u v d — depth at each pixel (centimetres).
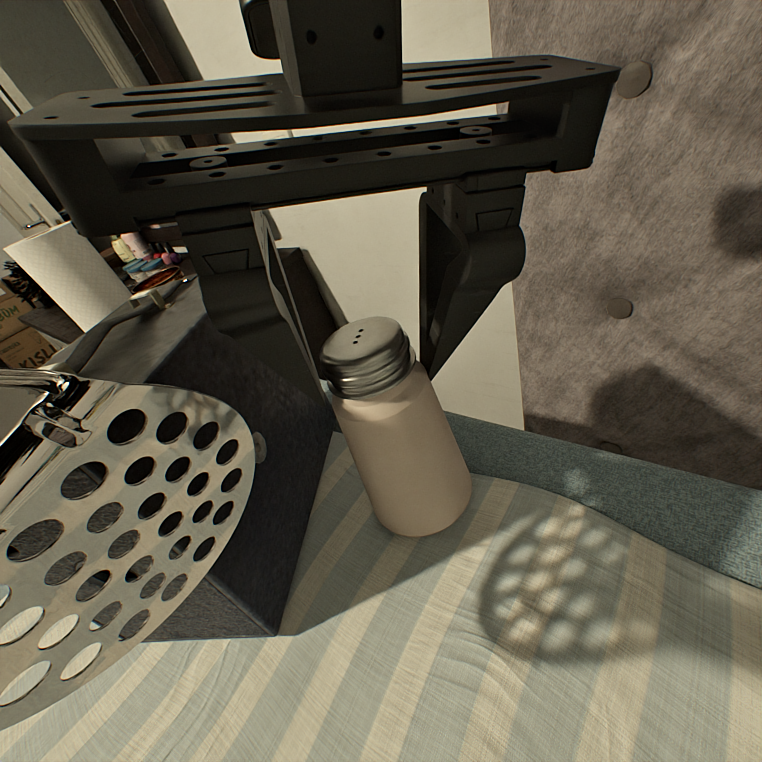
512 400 92.0
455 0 49.4
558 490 21.0
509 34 35.1
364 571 20.9
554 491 21.0
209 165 11.1
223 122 8.7
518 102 13.5
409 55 56.4
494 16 35.8
